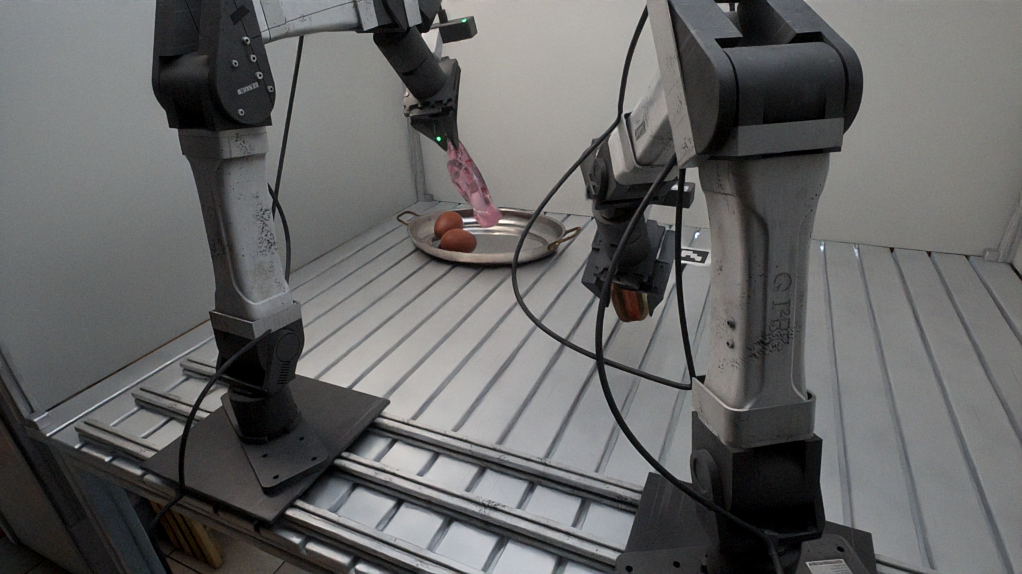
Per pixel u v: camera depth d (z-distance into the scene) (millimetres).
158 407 730
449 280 1044
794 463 389
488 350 826
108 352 812
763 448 393
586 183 687
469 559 516
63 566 1575
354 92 1202
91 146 753
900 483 570
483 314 923
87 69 735
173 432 696
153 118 822
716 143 334
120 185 794
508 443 650
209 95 482
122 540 821
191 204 897
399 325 905
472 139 1355
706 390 403
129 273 823
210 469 599
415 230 1227
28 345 720
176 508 654
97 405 756
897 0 916
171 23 495
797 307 360
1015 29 872
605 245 700
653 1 379
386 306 965
